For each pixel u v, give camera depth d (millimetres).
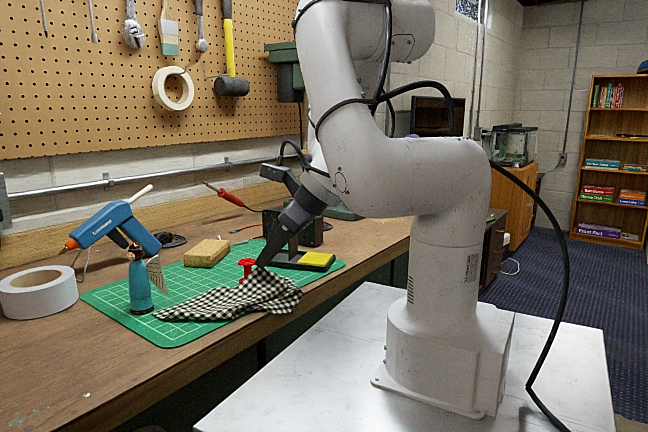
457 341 451
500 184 3544
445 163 414
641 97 3790
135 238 935
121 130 1064
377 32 474
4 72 845
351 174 398
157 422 602
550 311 2653
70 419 468
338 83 412
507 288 2994
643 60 3740
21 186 923
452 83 2912
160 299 759
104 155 1064
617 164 3772
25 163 923
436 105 2490
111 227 883
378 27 472
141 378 542
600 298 2829
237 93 1287
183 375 589
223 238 1120
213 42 1249
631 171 3713
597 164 3859
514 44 4102
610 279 3142
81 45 956
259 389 491
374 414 451
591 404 463
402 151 402
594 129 4054
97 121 1012
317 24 437
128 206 908
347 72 414
